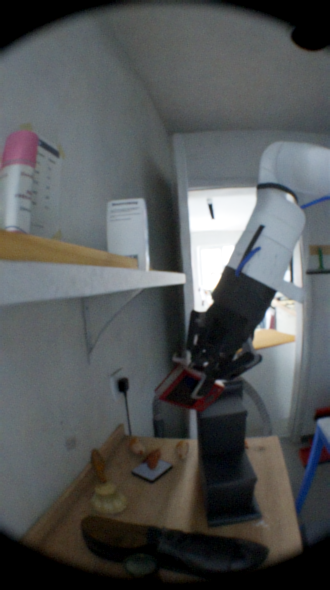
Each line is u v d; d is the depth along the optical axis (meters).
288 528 0.290
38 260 0.153
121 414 0.778
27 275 0.126
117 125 0.831
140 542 0.289
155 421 0.903
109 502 0.400
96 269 0.207
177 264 1.890
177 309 1.839
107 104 0.731
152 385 1.143
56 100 0.451
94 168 0.675
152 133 1.354
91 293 0.198
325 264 1.680
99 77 0.646
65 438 0.470
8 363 0.354
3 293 0.107
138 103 1.085
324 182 0.268
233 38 0.760
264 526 0.315
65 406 0.494
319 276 1.694
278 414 2.185
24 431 0.356
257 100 1.316
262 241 0.295
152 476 0.515
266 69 0.978
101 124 0.700
